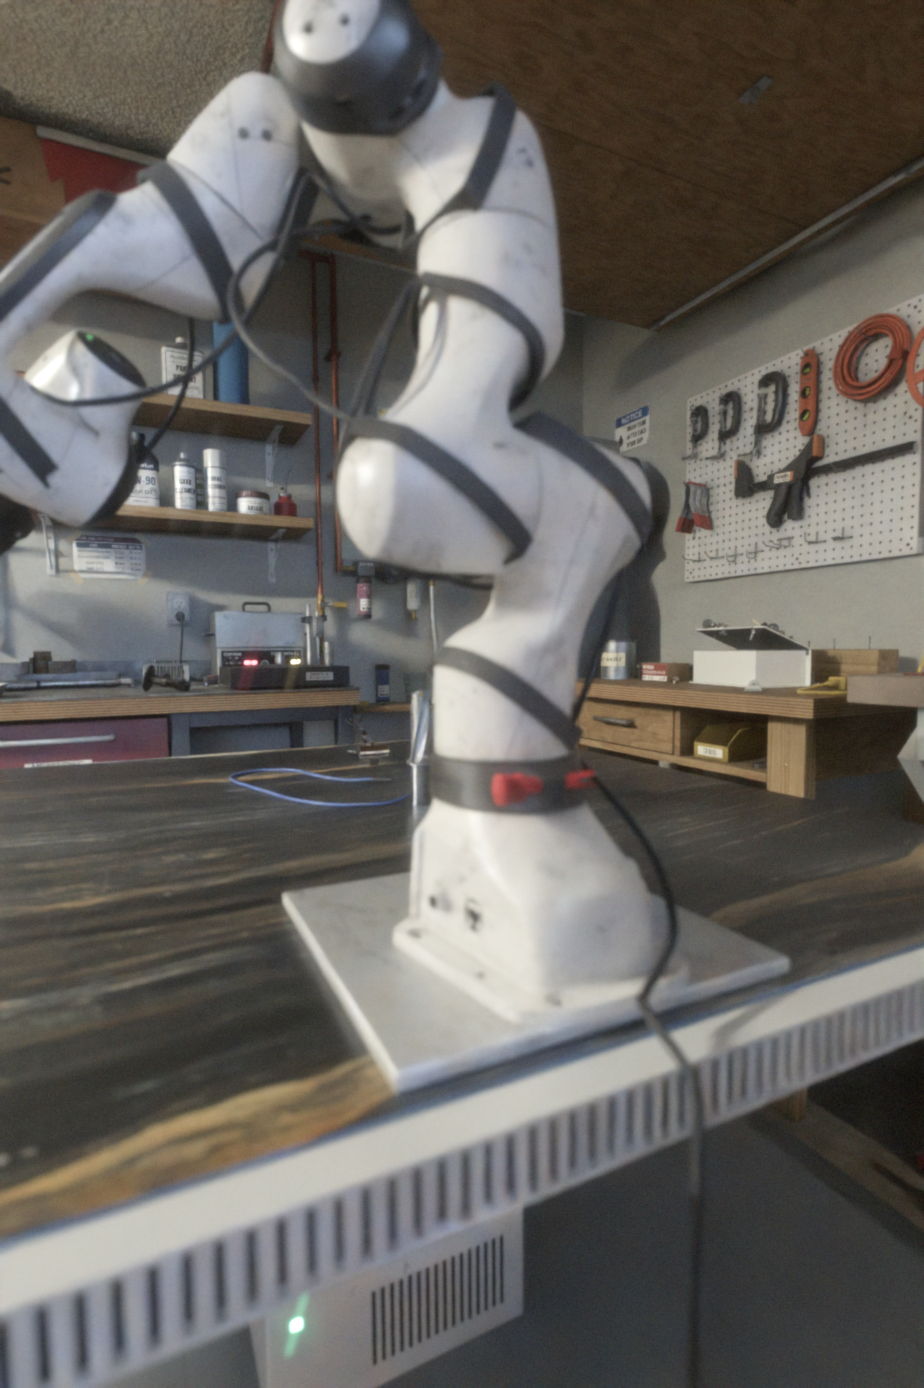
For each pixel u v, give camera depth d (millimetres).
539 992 418
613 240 1790
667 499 2419
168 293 562
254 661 2081
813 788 1384
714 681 1764
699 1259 356
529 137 500
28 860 760
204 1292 275
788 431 1972
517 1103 352
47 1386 255
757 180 1564
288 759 1441
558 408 2787
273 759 1443
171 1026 421
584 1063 385
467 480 451
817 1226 893
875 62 1249
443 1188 324
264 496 2111
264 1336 660
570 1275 827
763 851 768
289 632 2124
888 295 1703
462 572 515
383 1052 374
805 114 1370
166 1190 295
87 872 716
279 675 1702
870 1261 842
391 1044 381
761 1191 951
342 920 555
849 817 916
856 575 1805
